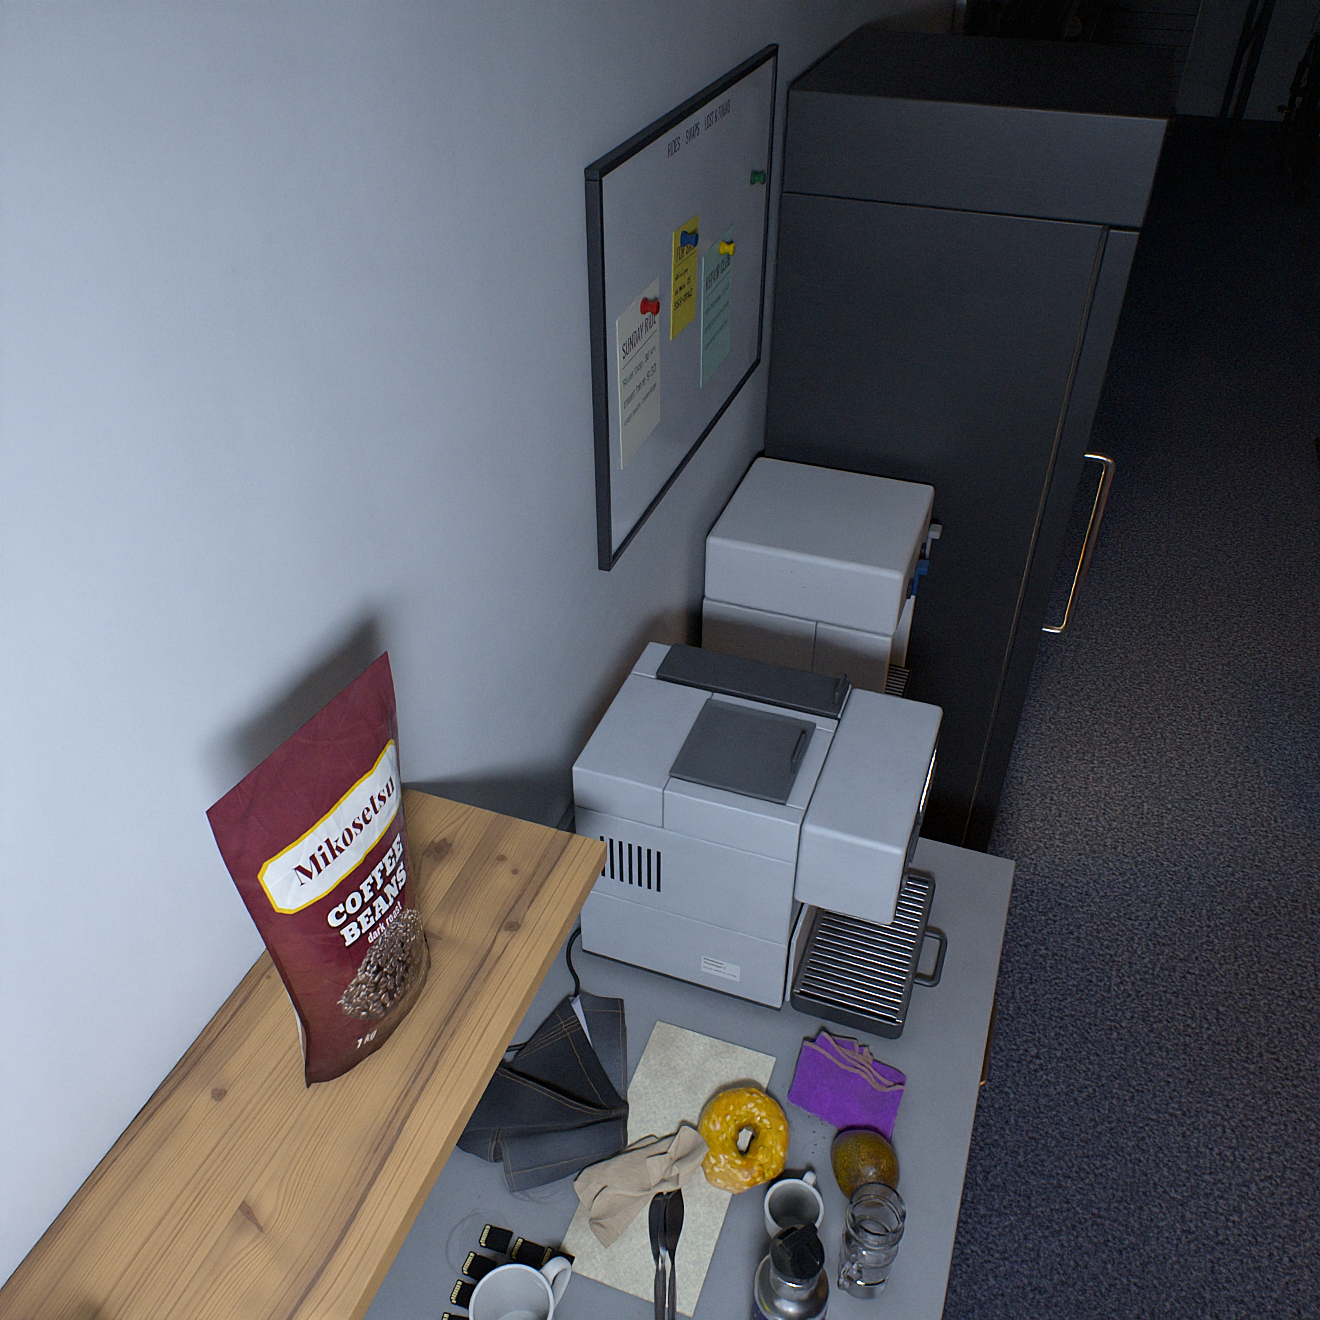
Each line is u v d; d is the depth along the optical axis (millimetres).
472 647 1272
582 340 1383
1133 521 4212
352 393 952
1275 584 3888
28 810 716
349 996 860
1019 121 1783
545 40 1139
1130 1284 2103
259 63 770
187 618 818
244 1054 919
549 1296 1114
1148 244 6620
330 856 793
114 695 766
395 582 1084
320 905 797
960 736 2491
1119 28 8524
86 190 660
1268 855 2926
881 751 1362
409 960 899
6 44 594
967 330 1992
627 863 1406
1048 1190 2242
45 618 697
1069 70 1976
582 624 1590
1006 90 1857
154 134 698
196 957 912
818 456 2227
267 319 832
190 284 753
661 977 1522
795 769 1320
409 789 1156
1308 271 6266
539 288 1243
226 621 860
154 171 704
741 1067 1412
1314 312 5801
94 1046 820
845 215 1953
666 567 1916
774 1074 1409
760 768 1339
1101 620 3728
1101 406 4962
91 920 790
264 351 836
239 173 774
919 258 1951
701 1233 1252
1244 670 3521
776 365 2150
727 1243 1248
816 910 1554
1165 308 5847
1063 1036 2512
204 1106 883
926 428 2119
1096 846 2952
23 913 730
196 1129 869
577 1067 1402
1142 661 3558
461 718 1284
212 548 828
